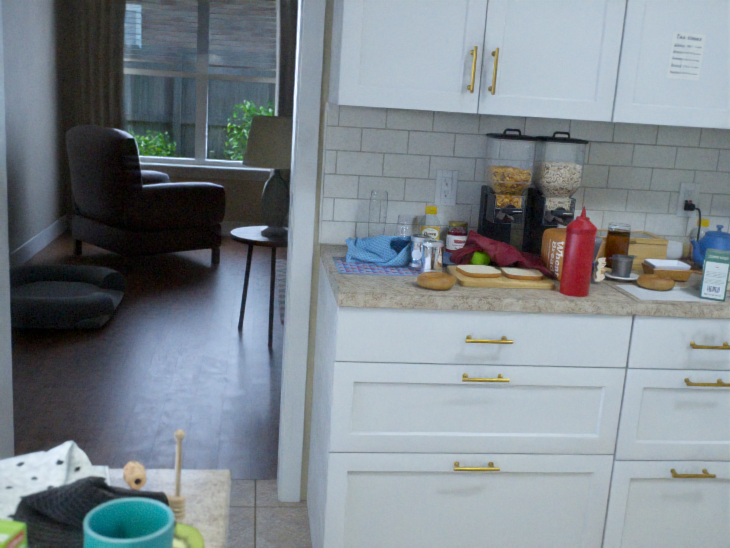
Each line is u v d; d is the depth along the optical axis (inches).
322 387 98.98
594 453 92.87
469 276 92.59
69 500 34.51
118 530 33.59
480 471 91.69
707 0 95.54
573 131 109.66
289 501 116.15
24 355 167.59
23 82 239.15
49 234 273.87
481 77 94.22
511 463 91.92
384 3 91.45
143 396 150.55
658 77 96.84
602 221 112.94
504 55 94.25
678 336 90.85
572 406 91.62
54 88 276.01
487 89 94.56
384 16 91.76
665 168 112.35
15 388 150.36
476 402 90.15
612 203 112.49
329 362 91.65
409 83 93.68
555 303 88.00
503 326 88.25
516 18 93.50
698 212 114.24
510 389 90.29
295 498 116.15
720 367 92.29
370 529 92.00
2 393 110.37
